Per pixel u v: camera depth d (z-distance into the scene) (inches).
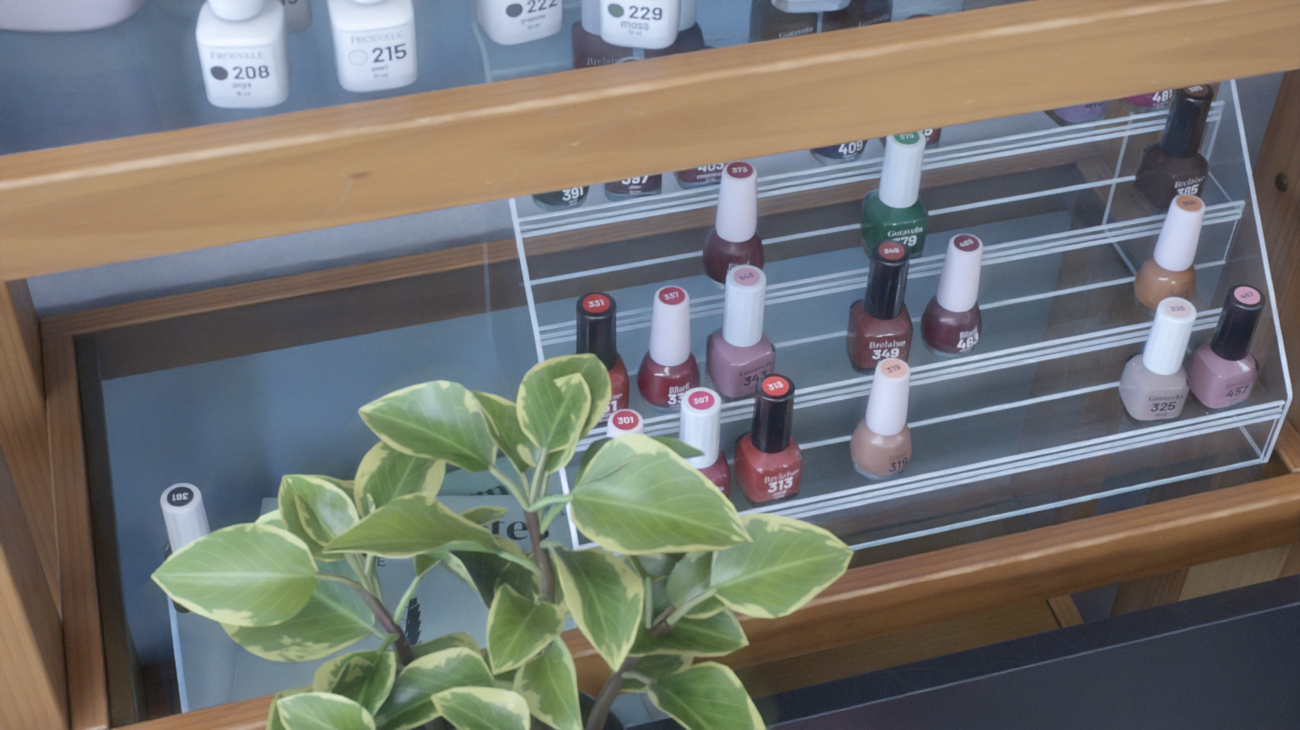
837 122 29.35
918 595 39.38
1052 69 29.85
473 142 27.60
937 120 29.93
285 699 25.16
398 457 28.43
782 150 29.44
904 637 55.34
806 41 28.66
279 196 27.29
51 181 26.00
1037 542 39.81
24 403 41.89
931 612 39.98
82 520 39.65
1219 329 39.33
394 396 26.29
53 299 45.81
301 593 27.06
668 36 28.37
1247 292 38.80
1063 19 29.27
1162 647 36.25
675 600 26.48
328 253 47.24
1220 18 30.11
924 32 28.91
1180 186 39.81
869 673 35.14
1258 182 51.29
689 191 37.90
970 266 37.65
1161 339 38.64
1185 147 39.40
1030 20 29.21
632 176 28.95
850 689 34.87
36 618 34.34
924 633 55.46
